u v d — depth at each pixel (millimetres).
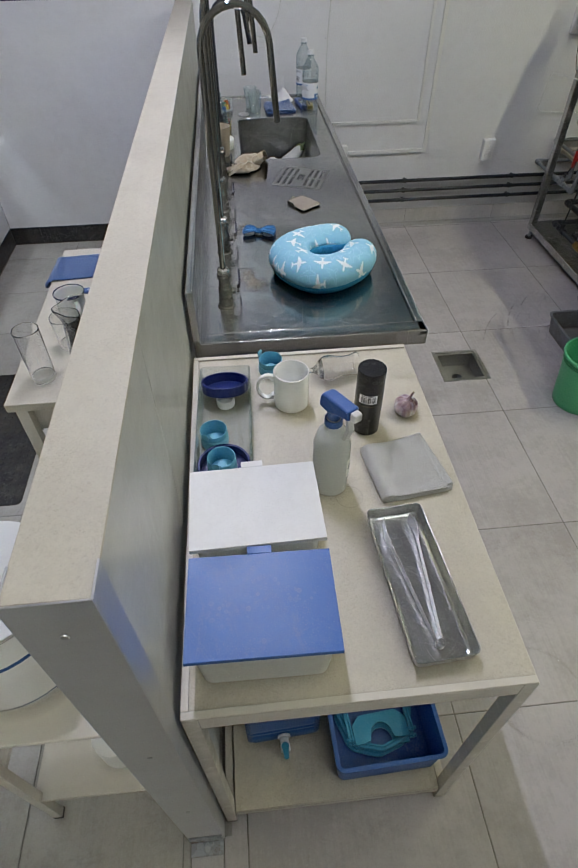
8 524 971
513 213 3720
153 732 740
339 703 830
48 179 3275
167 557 873
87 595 481
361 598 954
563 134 3094
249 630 793
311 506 947
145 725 717
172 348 1109
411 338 1488
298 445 1208
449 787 1351
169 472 955
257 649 774
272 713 831
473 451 2257
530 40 3008
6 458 2244
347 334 1459
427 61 3021
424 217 3679
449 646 892
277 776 1380
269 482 984
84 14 2739
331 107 3148
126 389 672
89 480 572
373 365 1130
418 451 1175
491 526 2000
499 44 3007
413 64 3035
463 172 3489
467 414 2410
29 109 3009
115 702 649
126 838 1365
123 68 2917
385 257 1764
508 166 3490
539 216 3748
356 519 1070
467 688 844
